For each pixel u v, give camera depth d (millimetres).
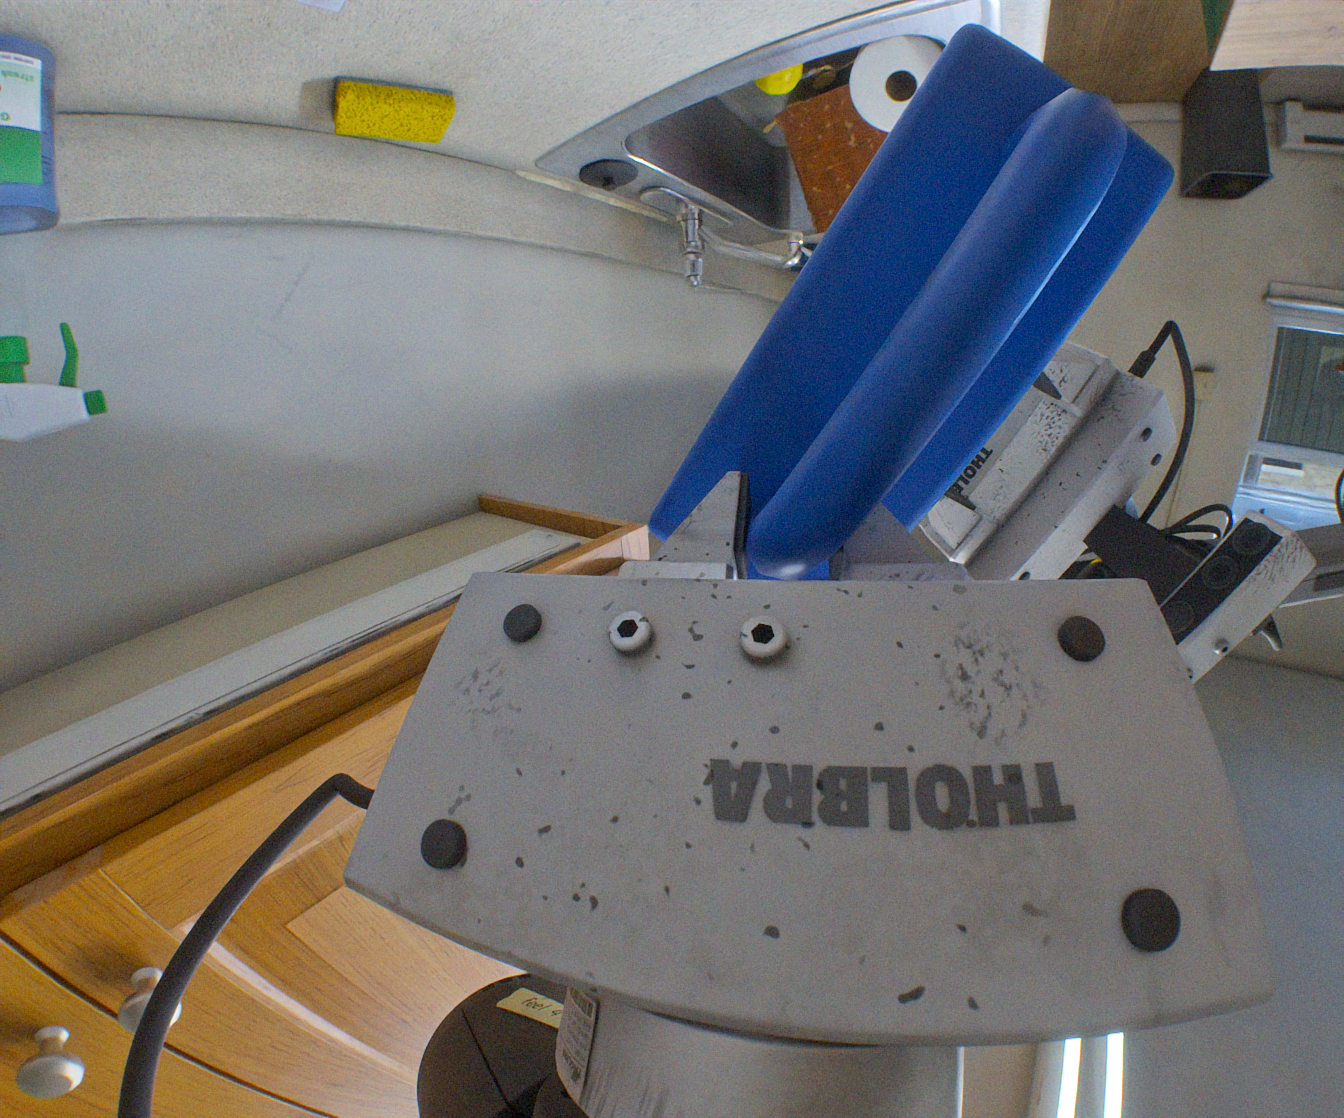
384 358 451
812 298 99
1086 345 1484
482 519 558
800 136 589
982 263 53
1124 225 68
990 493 175
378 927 219
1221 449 1239
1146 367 148
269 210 300
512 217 520
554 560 355
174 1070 100
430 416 514
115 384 243
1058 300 80
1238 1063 295
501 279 551
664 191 608
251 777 165
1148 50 726
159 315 260
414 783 51
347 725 208
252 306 326
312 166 317
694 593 63
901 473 73
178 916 124
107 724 150
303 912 179
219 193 260
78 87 127
